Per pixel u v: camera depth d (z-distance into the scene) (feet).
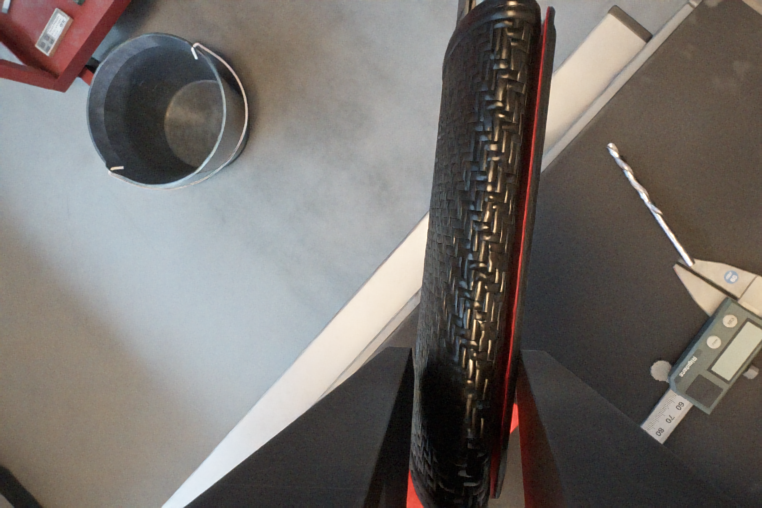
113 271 5.097
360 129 4.594
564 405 0.290
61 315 5.228
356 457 0.240
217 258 4.899
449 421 0.340
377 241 4.623
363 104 4.578
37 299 5.267
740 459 1.159
